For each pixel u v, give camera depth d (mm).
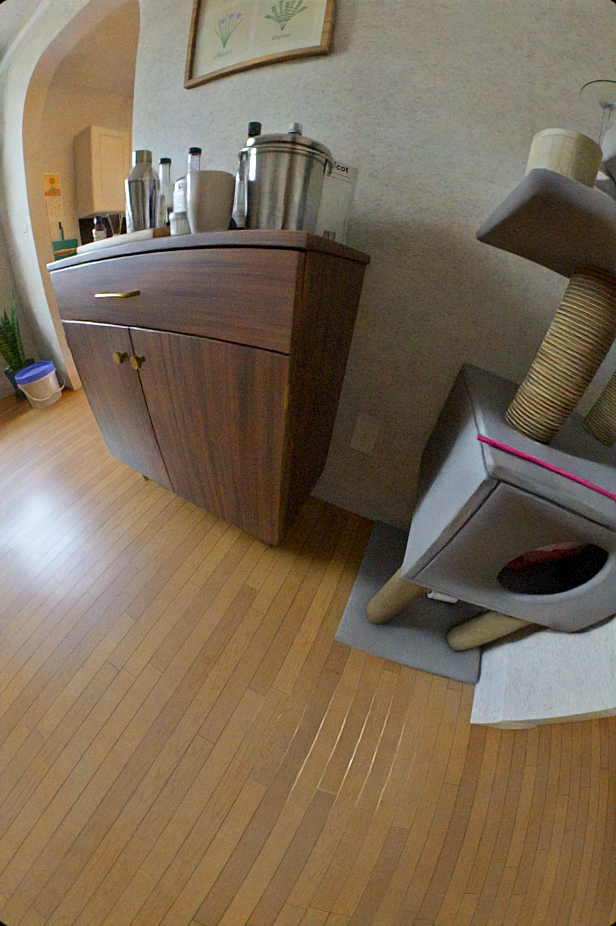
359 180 414
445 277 486
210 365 431
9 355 1219
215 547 890
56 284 460
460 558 353
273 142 226
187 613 702
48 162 822
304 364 423
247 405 453
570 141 86
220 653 633
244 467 565
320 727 513
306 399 500
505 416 343
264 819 317
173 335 421
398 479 898
